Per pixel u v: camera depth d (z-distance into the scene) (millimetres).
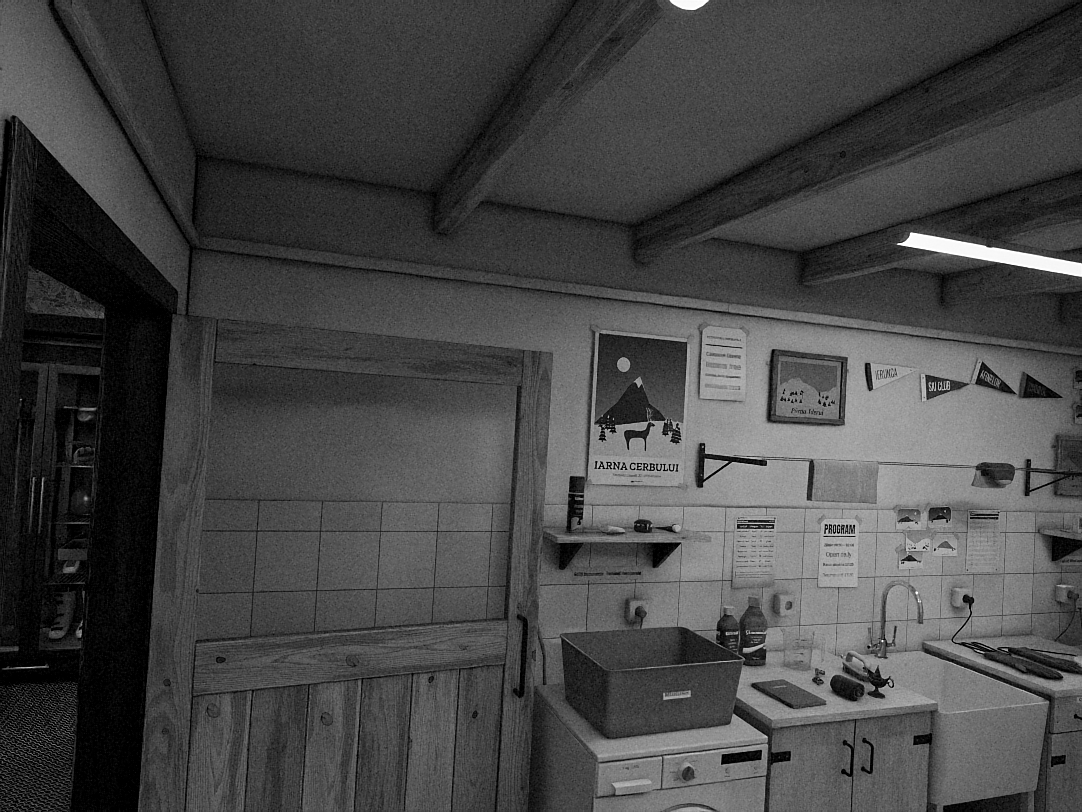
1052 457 3561
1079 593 3615
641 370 2791
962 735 2548
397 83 1696
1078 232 2552
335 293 2419
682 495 2862
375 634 2123
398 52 1549
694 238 2405
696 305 2855
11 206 782
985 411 3411
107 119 1199
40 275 4362
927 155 1943
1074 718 2761
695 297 2884
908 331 3219
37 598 4360
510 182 2363
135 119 1280
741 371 2939
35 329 4261
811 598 3063
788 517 3025
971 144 1855
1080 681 2828
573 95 1400
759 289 2986
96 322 4364
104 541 1877
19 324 828
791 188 1929
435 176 2347
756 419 2980
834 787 2378
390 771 2155
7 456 818
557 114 1492
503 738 2301
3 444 804
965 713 2547
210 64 1655
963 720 2545
